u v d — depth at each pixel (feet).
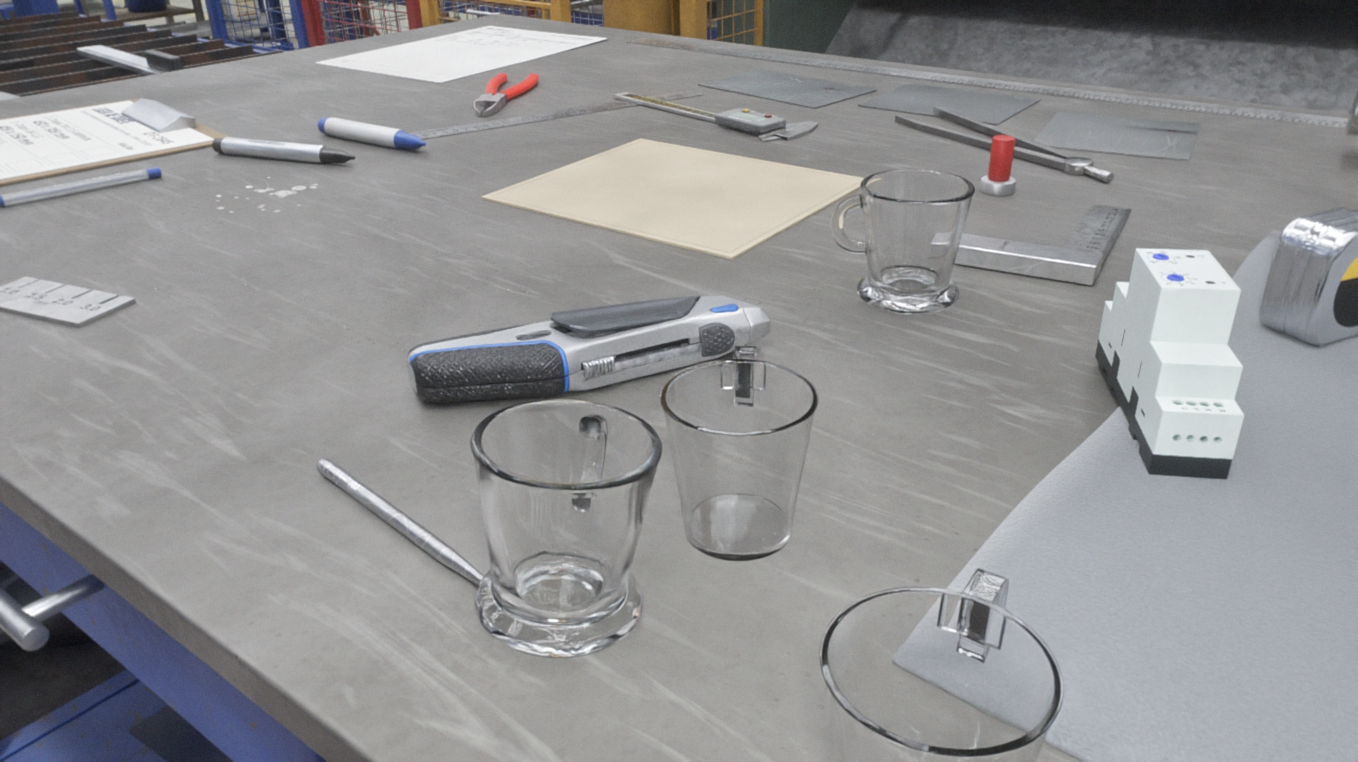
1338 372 1.681
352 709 1.093
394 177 2.764
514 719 1.075
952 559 1.293
